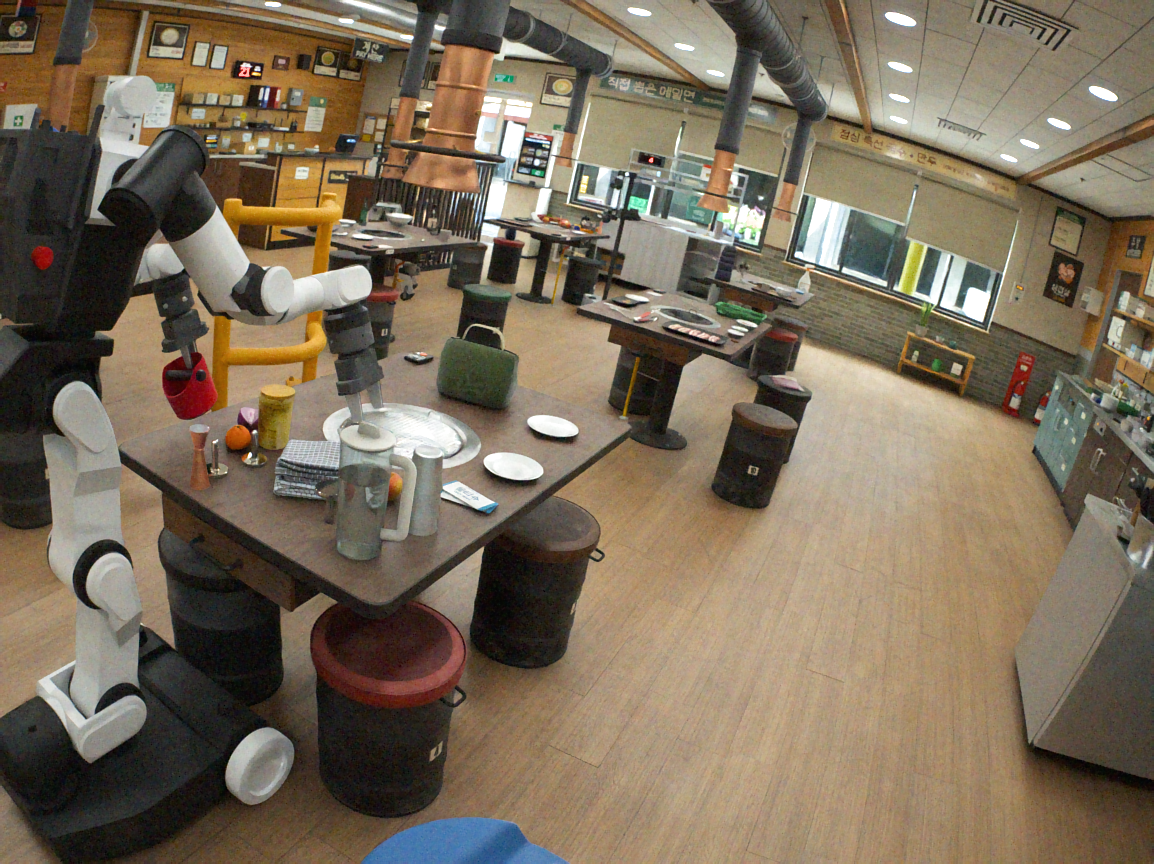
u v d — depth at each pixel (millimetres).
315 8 5967
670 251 8288
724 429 4611
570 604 2130
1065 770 1982
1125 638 1786
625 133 8617
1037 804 1819
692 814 1712
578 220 9232
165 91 6772
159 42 6328
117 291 941
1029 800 1838
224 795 1413
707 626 2556
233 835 1317
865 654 2550
